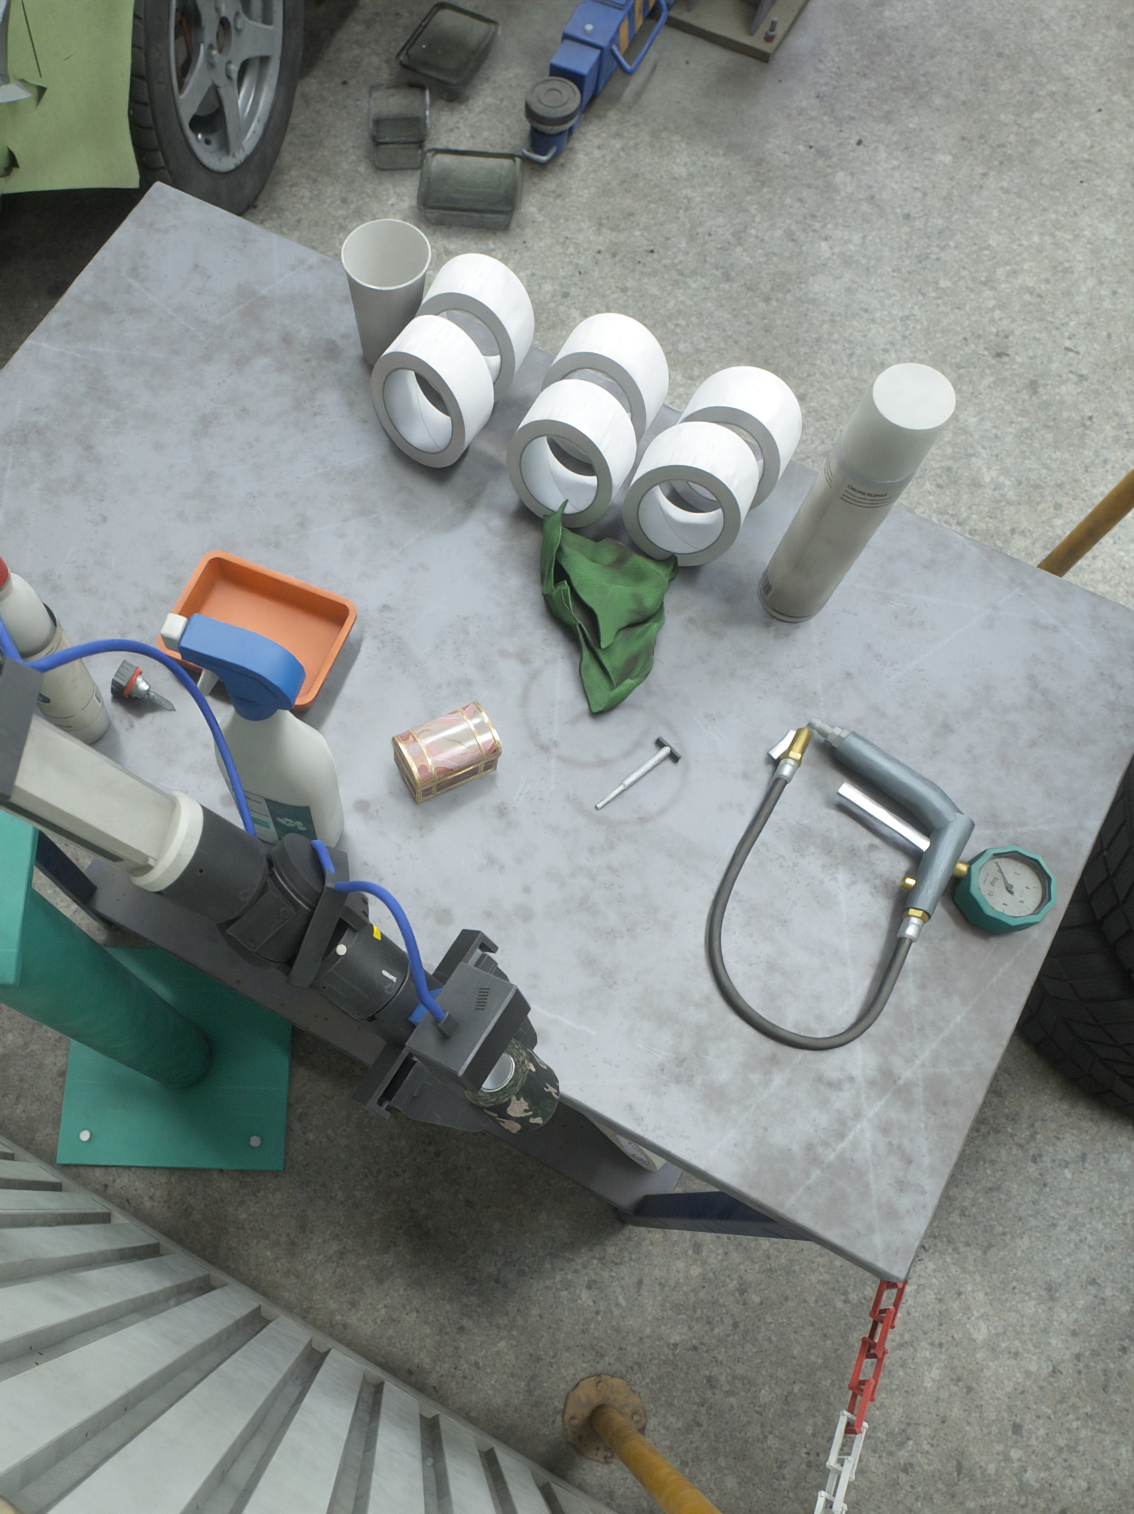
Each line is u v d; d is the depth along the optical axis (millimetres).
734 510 741
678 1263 1469
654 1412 1419
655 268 1936
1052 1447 1400
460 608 814
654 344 758
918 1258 1466
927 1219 687
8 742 397
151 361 881
